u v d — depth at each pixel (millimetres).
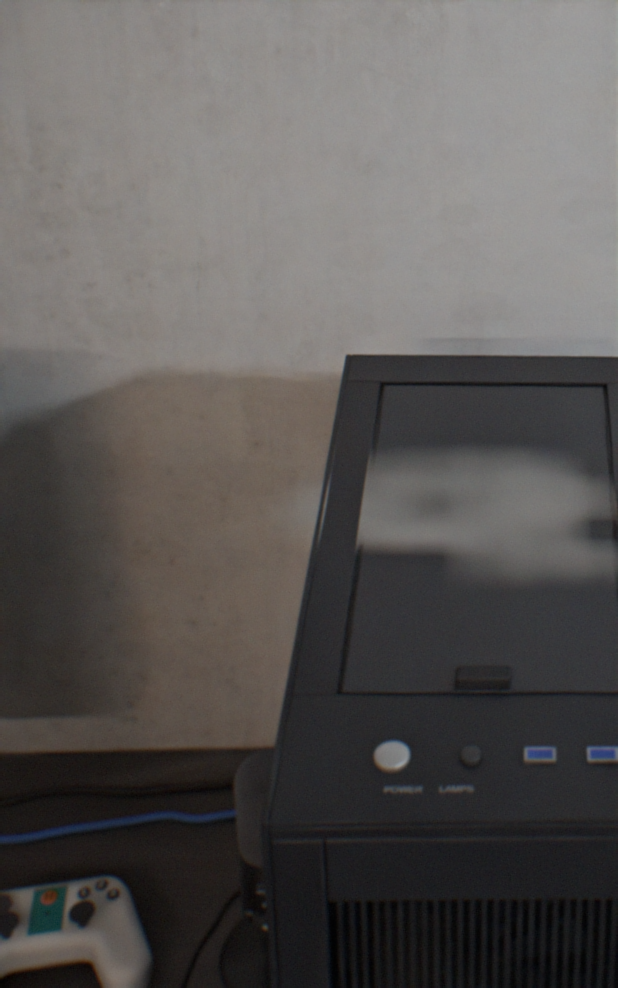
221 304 1302
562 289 1306
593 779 873
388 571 1008
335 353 1327
